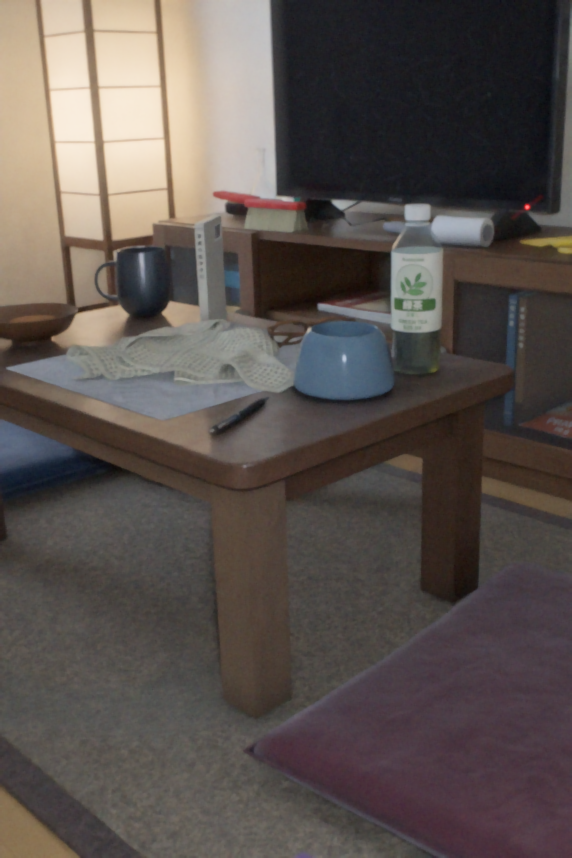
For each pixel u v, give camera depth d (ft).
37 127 9.856
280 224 6.793
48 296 10.344
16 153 9.758
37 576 4.896
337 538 5.207
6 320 5.125
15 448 6.080
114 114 8.523
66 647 4.241
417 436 4.053
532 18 5.634
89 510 5.679
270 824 3.161
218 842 3.091
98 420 3.747
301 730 3.330
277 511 3.516
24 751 3.562
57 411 3.951
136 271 5.365
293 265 7.236
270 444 3.392
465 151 6.176
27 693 3.916
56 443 6.155
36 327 4.792
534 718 3.267
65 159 8.908
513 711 3.315
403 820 2.981
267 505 3.473
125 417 3.742
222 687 3.786
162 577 4.842
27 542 5.286
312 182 7.183
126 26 8.425
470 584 4.538
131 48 8.504
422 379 4.111
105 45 8.323
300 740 3.288
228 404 3.860
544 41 5.616
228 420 3.559
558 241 5.638
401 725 3.303
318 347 3.836
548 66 5.636
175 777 3.397
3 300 9.993
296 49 6.978
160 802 3.278
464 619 3.977
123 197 8.764
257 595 3.535
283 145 7.302
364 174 6.812
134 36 8.500
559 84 5.636
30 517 5.609
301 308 7.145
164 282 5.450
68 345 4.913
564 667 3.552
